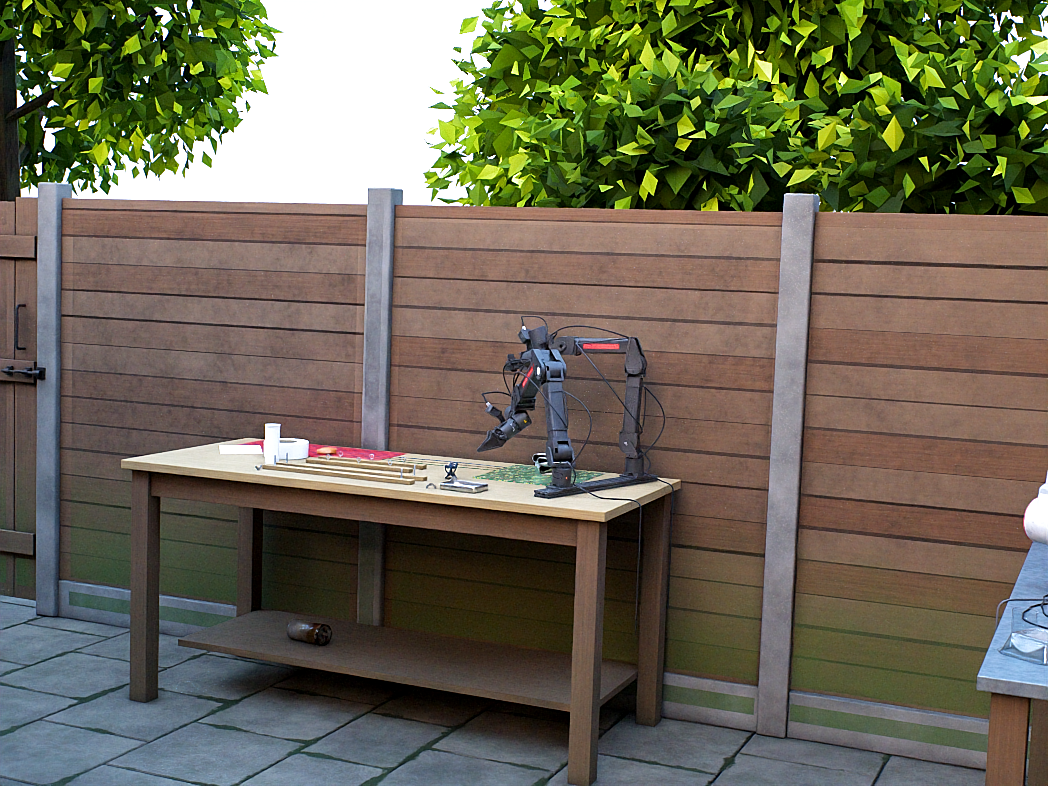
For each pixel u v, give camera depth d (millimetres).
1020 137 5078
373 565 5329
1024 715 2720
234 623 5266
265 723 4725
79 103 8348
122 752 4406
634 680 4972
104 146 8370
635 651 4972
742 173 5423
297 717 4798
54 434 5891
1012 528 4446
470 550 5200
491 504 4285
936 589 4550
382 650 4977
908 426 4550
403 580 5319
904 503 4572
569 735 4264
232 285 5529
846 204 5209
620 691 4996
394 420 5287
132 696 4906
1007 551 4456
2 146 9546
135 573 4864
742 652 4819
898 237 4522
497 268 5079
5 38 8237
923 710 4613
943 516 4526
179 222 5607
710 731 4807
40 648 5505
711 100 5416
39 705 4825
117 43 8993
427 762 4415
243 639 5053
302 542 5484
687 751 4599
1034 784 4321
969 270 4443
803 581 4719
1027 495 4421
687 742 4687
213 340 5582
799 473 4675
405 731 4695
